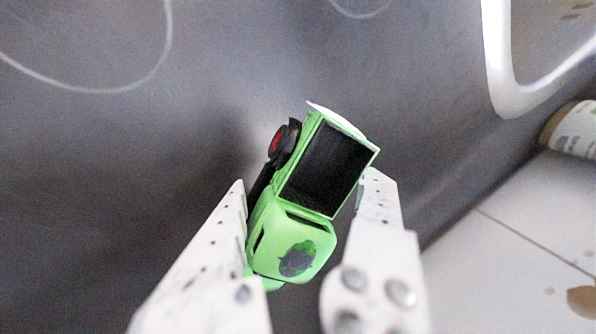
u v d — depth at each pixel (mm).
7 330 146
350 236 59
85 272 146
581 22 251
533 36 277
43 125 101
